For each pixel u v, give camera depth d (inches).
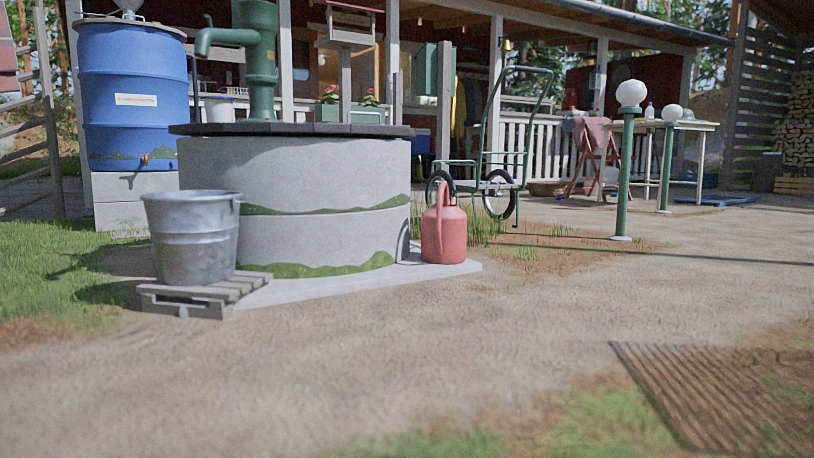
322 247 62.57
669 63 284.04
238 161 60.01
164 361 40.81
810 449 29.19
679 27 241.34
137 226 107.57
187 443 29.41
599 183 169.07
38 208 145.28
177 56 109.68
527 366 40.42
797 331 48.77
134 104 103.24
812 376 38.86
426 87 131.95
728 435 30.64
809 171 230.05
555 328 49.22
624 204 97.92
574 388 36.69
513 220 127.23
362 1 232.93
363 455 28.41
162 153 107.97
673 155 276.73
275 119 65.27
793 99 256.43
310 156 60.28
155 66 104.83
